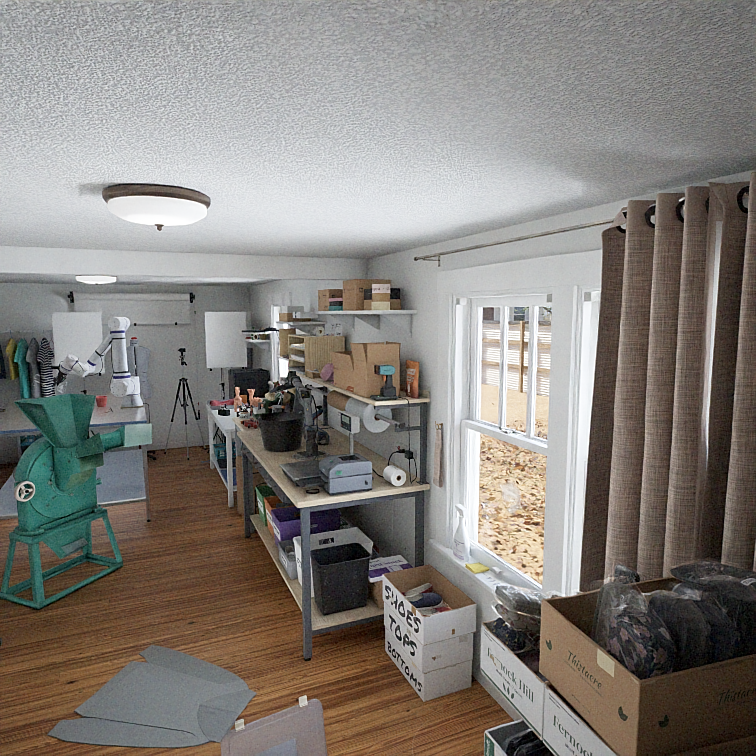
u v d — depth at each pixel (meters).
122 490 5.049
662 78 0.864
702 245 1.420
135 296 7.032
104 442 3.475
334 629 2.981
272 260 3.545
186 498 5.509
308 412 3.669
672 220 1.490
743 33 0.725
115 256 3.194
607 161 1.342
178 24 0.697
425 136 1.146
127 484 5.225
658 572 1.602
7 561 3.556
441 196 1.742
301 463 3.311
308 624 2.909
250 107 0.980
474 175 1.475
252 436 4.286
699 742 1.070
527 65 0.817
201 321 7.529
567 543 2.127
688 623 1.053
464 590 2.843
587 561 1.816
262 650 3.026
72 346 6.284
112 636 3.162
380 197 1.754
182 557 4.180
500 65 0.817
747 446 1.329
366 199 1.784
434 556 3.124
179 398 7.112
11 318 6.675
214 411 6.056
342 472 2.892
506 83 0.881
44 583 3.786
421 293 3.111
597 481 1.801
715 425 1.407
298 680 2.778
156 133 1.121
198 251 3.279
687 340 1.446
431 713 2.547
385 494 2.981
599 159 1.324
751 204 1.263
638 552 1.621
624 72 0.842
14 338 6.710
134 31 0.714
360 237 2.690
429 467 3.126
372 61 0.802
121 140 1.165
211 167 1.384
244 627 3.248
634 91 0.915
